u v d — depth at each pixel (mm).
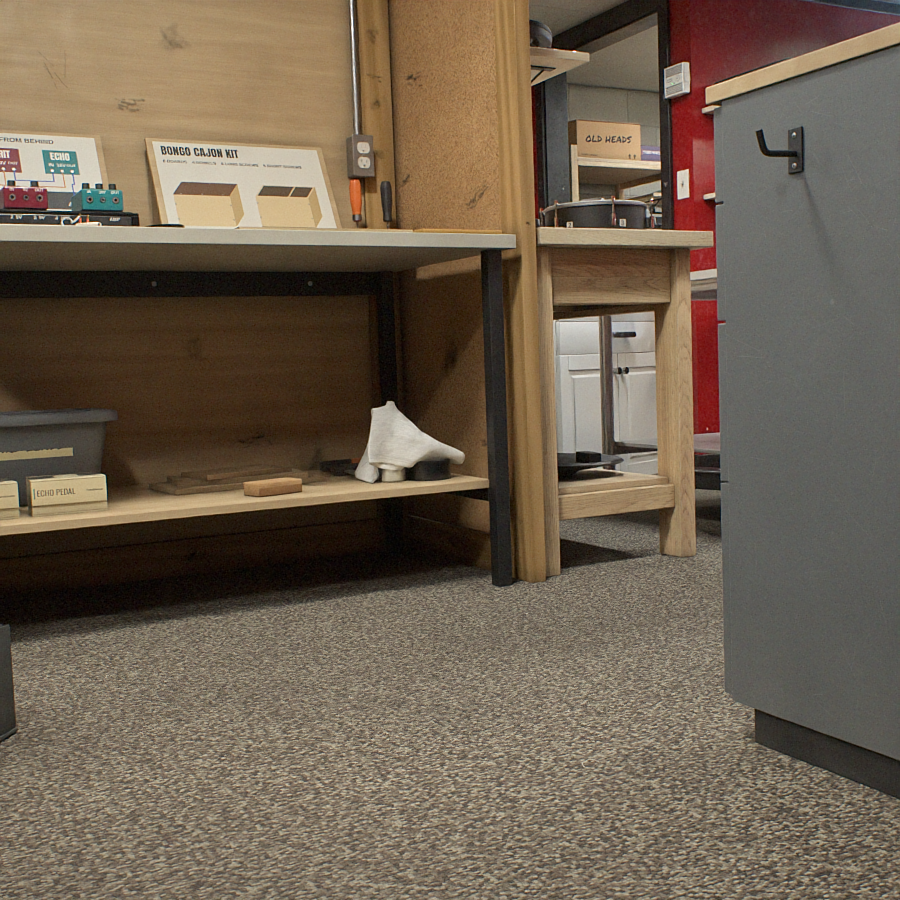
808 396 1358
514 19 2499
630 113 6666
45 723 1691
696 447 3370
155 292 2757
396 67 3038
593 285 2706
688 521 2849
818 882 1101
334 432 3037
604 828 1244
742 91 1414
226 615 2380
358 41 3007
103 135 2721
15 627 2341
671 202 4818
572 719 1619
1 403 2646
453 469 2909
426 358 3000
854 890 1082
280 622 2297
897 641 1267
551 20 5243
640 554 2915
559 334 4289
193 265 2634
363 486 2533
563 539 3197
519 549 2635
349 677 1877
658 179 6293
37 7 2638
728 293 1467
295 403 2982
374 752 1513
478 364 2758
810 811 1269
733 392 1472
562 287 2666
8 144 2575
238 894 1121
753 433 1445
